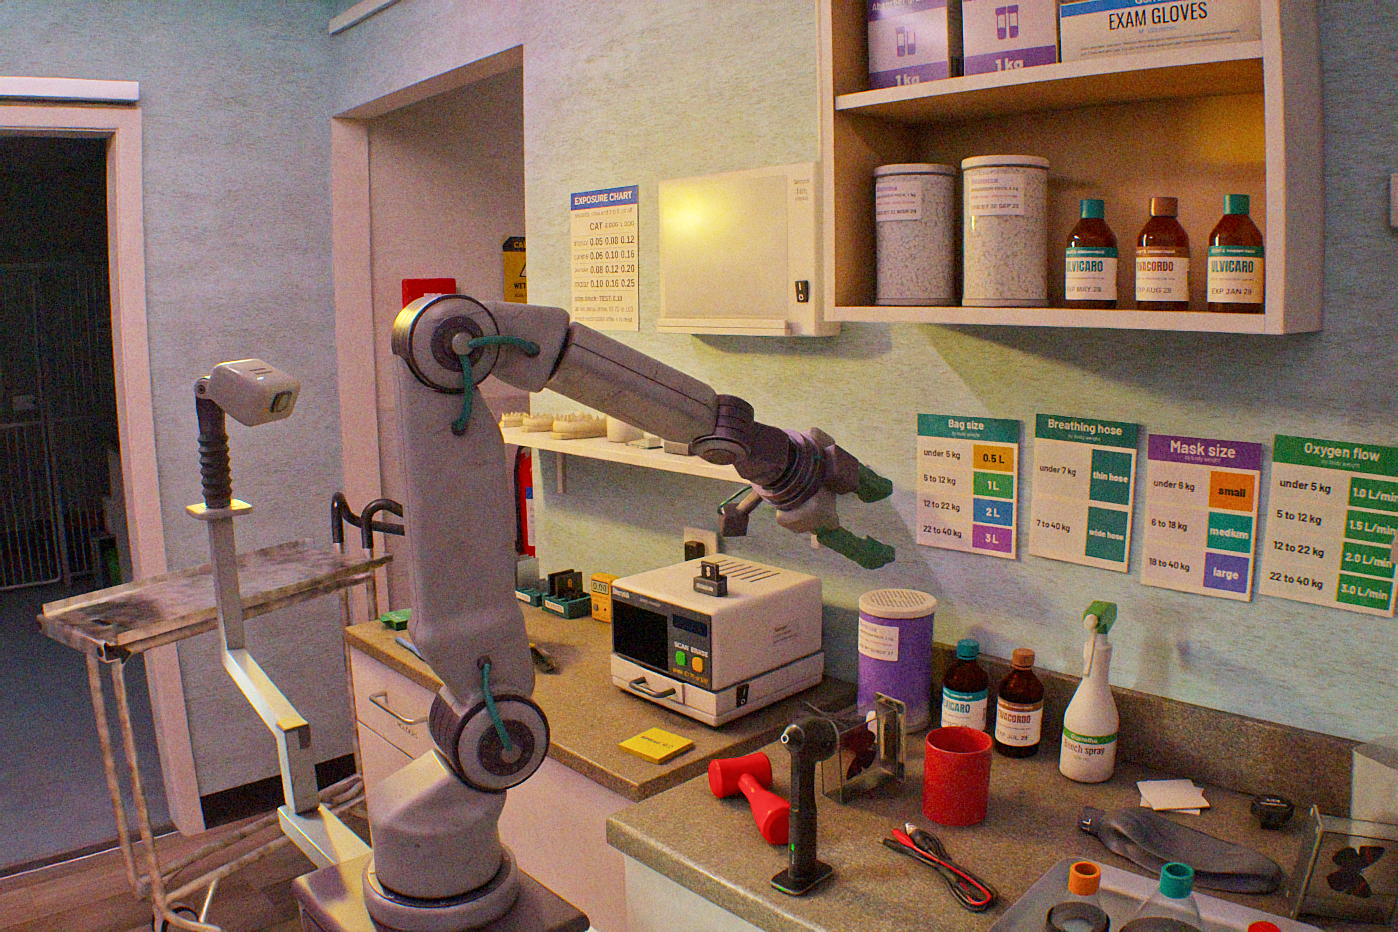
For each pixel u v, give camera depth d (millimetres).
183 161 2588
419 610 715
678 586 1563
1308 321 1010
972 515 1449
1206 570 1198
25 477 6155
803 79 1593
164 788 3009
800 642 1578
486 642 727
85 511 6163
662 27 1814
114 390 6544
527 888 769
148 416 2581
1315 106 1001
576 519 2160
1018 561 1406
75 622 1896
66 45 2322
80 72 2359
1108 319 1070
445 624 712
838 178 1331
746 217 1628
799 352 1664
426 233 3144
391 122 3016
